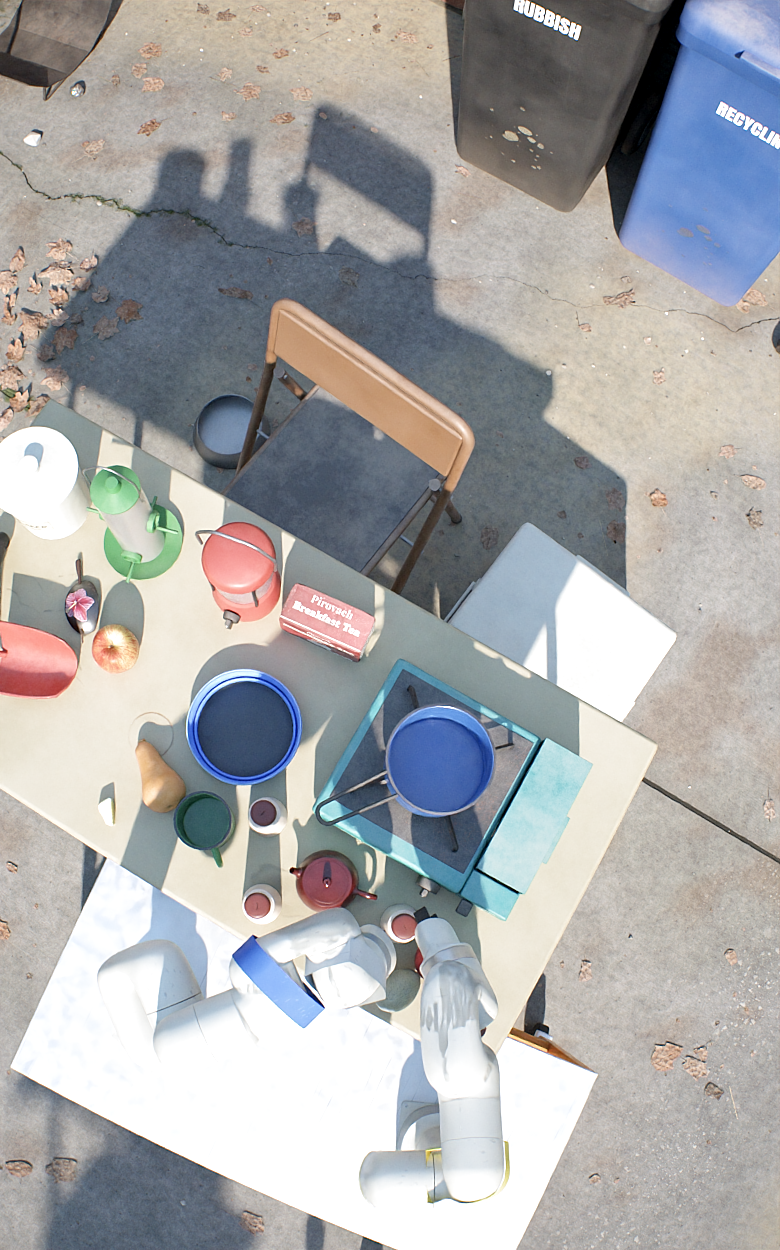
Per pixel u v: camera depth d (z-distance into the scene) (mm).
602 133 2366
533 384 2637
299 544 1736
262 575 1518
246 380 2575
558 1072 1748
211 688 1657
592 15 1997
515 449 2589
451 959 1365
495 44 2247
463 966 1320
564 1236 2143
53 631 1670
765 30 1815
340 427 2076
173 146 2741
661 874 2363
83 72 2792
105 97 2772
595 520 2560
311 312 1744
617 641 2144
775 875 2381
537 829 1565
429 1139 1574
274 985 1238
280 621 1642
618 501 2574
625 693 2119
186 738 1646
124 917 1758
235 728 1650
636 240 2667
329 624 1628
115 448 1753
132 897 1768
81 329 2583
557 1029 2261
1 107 2744
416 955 1547
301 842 1620
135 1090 1686
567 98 2295
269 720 1658
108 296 2611
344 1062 1727
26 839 2273
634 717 2448
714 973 2315
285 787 1639
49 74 2720
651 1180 2188
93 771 1621
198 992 1335
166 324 2603
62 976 1724
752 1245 2159
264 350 2604
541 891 1630
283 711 1665
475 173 2786
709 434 2643
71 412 1764
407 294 2673
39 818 2287
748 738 2457
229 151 2748
